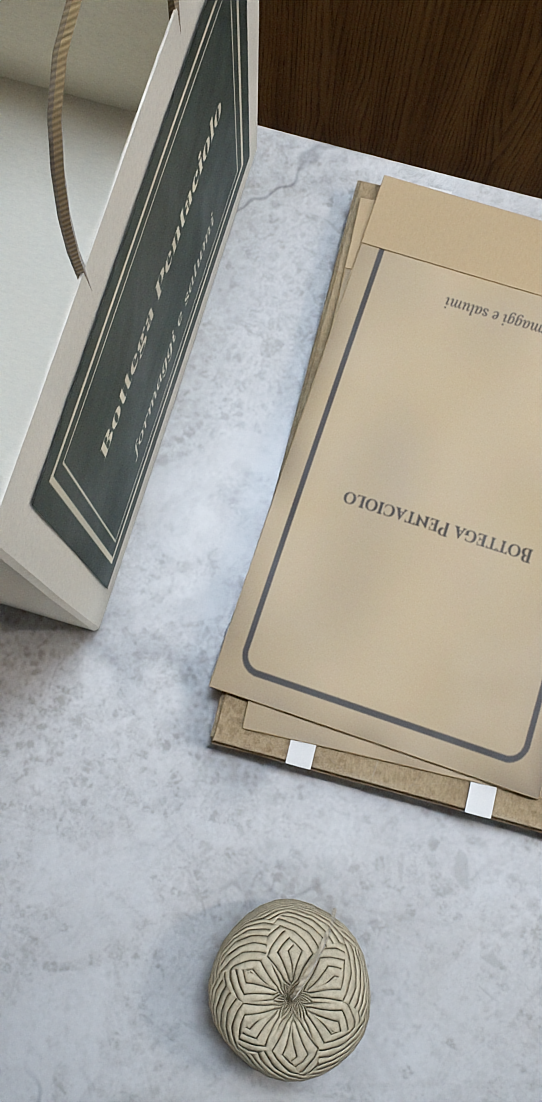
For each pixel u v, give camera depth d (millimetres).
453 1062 485
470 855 504
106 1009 491
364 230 549
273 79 1010
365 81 974
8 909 500
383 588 508
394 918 498
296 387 555
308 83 1001
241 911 499
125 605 530
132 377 433
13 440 546
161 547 537
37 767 514
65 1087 484
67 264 567
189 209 450
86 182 577
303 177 580
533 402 527
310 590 508
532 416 526
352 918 498
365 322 537
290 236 573
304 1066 434
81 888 502
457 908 499
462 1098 482
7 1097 483
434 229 547
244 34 460
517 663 500
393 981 493
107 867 504
